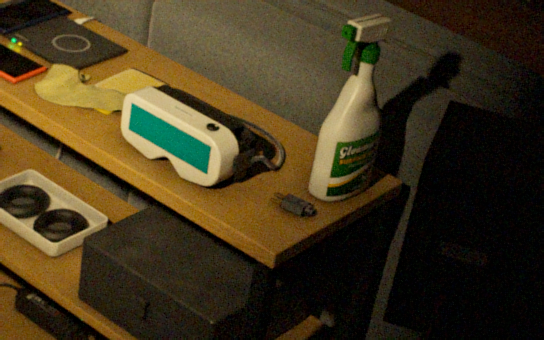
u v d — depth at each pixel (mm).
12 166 2351
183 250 2010
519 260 1582
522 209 1549
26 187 2257
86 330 2417
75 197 2243
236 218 1767
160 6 2180
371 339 2107
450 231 1591
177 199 1793
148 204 2346
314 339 2061
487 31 3494
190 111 1821
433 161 1559
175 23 2162
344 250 2084
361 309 2038
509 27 3447
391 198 1917
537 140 1650
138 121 1844
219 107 2027
